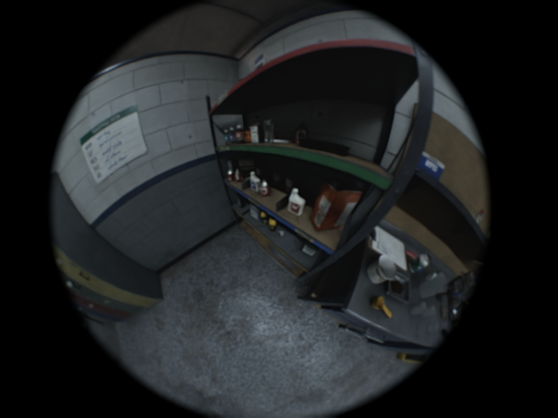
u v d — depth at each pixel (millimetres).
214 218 1244
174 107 352
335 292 358
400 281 139
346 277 374
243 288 853
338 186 315
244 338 424
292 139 623
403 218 266
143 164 393
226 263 1077
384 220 368
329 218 387
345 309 165
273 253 1073
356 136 334
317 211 428
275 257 1051
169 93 242
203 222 1132
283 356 272
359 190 299
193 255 1104
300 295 780
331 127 401
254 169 952
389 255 251
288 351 314
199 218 1065
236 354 269
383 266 213
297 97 356
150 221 591
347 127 340
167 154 529
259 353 302
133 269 368
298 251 736
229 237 1395
